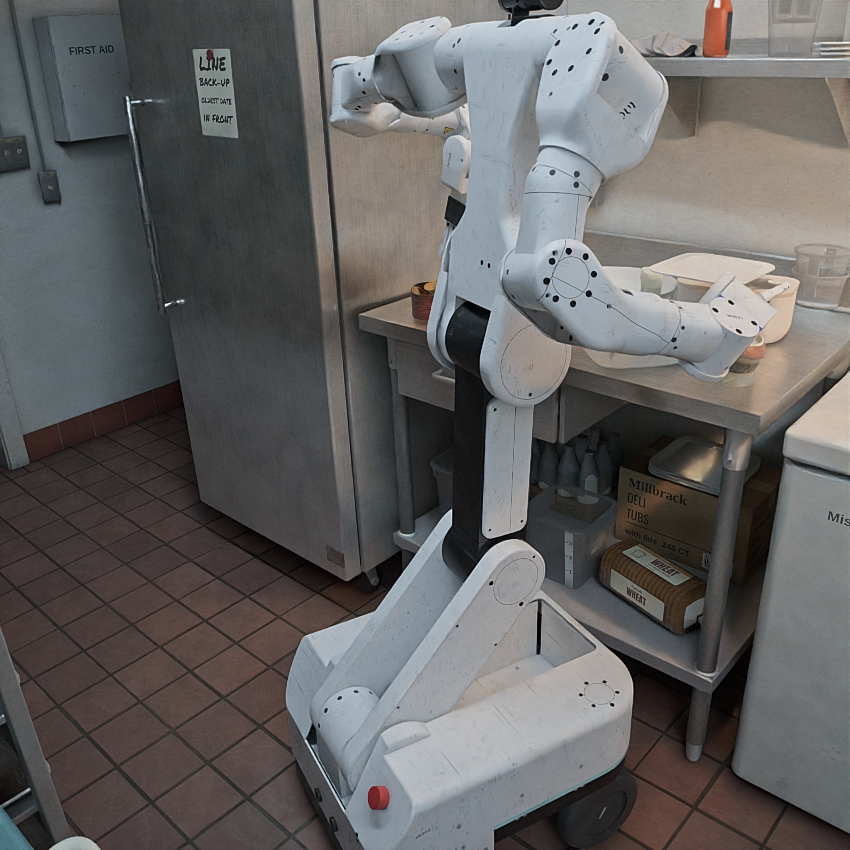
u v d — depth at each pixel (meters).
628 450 2.493
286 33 1.724
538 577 1.498
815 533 1.444
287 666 2.197
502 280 1.085
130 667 2.213
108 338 3.509
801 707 1.581
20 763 1.172
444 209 2.190
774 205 1.957
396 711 1.449
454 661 1.473
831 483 1.394
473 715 1.499
